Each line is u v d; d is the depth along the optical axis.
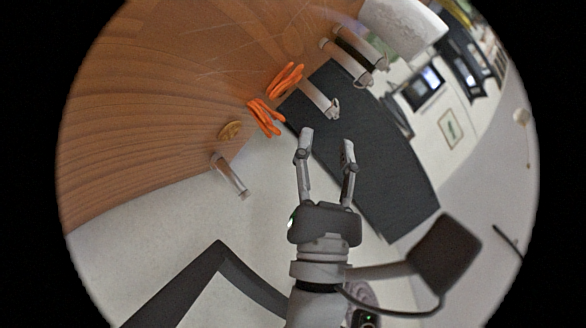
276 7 0.071
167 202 0.165
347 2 0.090
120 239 0.071
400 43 0.115
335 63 0.825
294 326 0.056
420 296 0.814
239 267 0.130
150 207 0.136
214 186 0.265
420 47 0.096
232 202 0.278
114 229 0.069
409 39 0.099
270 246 0.275
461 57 0.762
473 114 1.241
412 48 0.106
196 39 0.058
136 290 0.051
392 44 0.128
